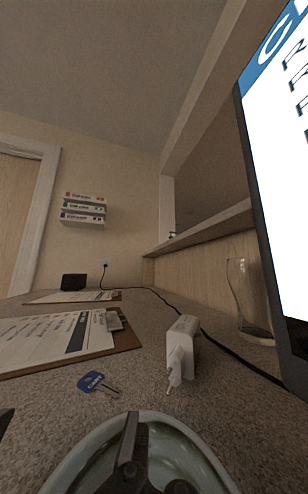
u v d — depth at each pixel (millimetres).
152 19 579
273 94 85
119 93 823
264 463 78
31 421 98
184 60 691
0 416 75
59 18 579
